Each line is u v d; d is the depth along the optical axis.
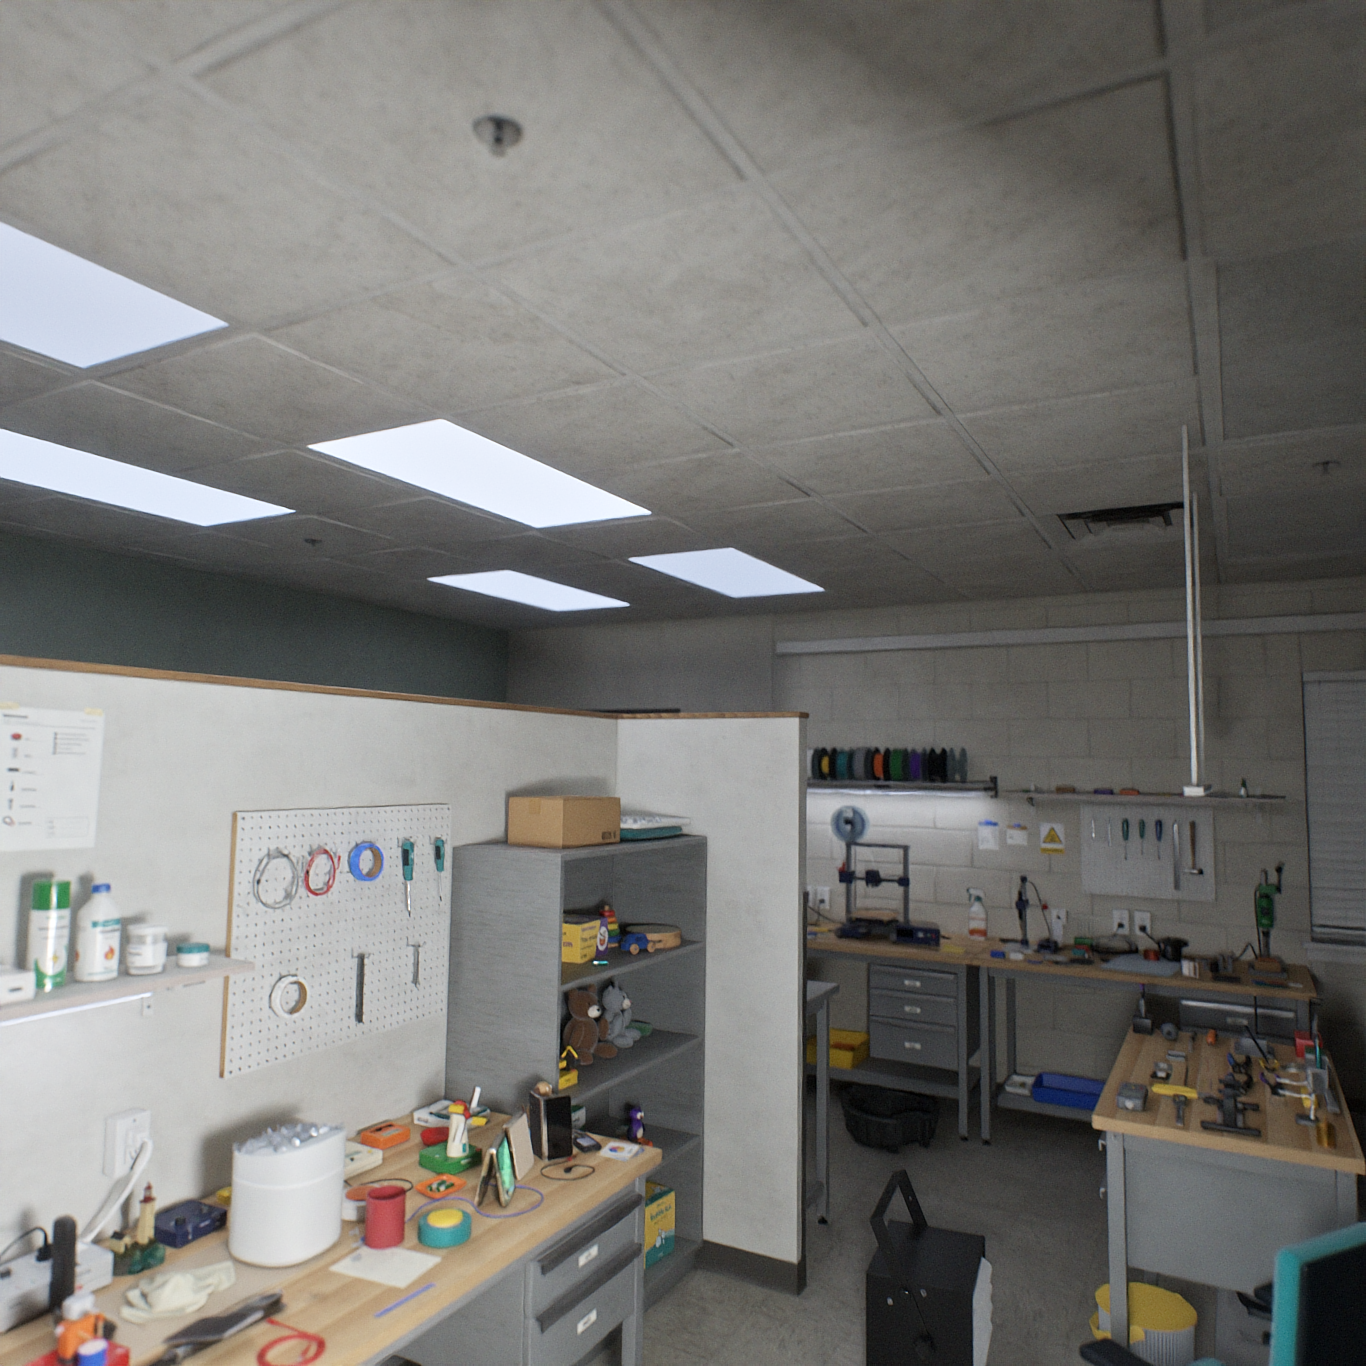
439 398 2.621
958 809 5.590
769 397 2.583
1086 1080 4.968
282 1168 1.991
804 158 1.566
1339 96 1.407
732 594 5.595
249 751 2.441
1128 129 1.485
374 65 1.371
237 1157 2.029
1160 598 5.188
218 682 2.365
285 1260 1.978
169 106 1.463
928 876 5.640
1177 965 4.691
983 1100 4.766
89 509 3.844
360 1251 2.058
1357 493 3.422
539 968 2.871
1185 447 2.739
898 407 2.640
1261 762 4.912
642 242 1.825
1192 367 2.352
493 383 2.514
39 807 2.010
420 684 6.424
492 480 3.408
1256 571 4.709
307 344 2.292
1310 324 2.143
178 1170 2.249
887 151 1.554
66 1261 1.793
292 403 2.673
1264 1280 2.433
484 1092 2.929
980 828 5.524
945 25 1.283
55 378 2.520
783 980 3.483
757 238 1.806
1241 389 2.511
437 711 3.019
